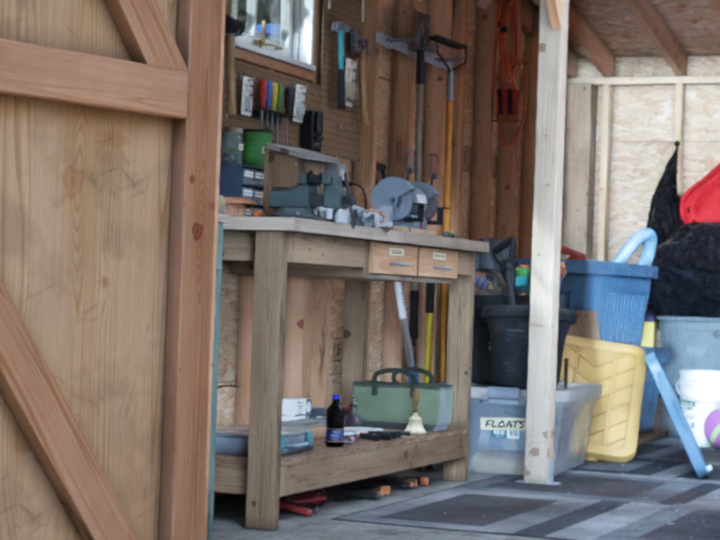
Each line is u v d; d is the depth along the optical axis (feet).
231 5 19.554
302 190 17.416
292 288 21.838
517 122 28.155
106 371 10.855
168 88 11.052
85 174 10.683
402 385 21.635
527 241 30.738
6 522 10.248
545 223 22.237
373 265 19.112
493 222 29.452
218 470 17.424
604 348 26.969
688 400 29.173
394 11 25.067
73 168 10.605
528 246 30.729
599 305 28.078
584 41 31.141
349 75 22.440
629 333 29.804
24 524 10.357
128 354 11.001
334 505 19.295
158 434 11.227
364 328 22.809
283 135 20.893
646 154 32.875
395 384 21.672
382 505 19.448
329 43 22.061
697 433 29.057
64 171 10.548
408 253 20.073
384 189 21.616
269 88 20.152
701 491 21.956
